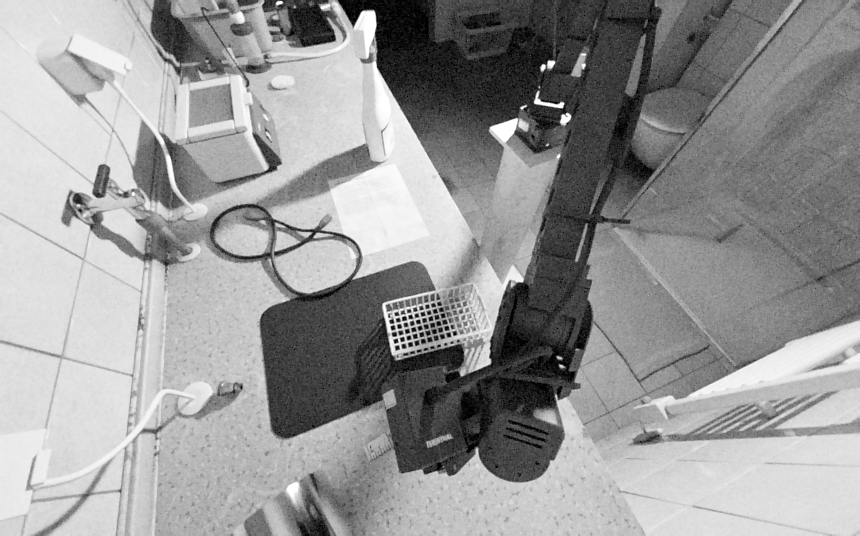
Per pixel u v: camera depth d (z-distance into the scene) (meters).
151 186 0.660
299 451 0.440
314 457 0.436
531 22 3.047
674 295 1.551
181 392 0.446
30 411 0.324
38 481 0.231
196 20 0.897
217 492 0.415
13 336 0.330
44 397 0.340
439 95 2.470
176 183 0.714
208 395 0.474
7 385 0.312
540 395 0.251
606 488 0.420
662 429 0.961
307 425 0.455
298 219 0.660
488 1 2.787
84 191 0.484
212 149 0.637
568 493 0.417
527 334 0.273
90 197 0.481
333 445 0.444
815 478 0.397
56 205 0.429
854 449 0.421
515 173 0.808
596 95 0.257
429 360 0.506
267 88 0.921
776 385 0.557
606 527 0.398
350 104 0.881
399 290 0.572
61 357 0.373
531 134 0.716
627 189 1.941
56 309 0.383
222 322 0.539
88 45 0.512
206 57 0.994
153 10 0.975
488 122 2.290
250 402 0.473
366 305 0.556
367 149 0.734
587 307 0.278
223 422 0.458
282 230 0.645
